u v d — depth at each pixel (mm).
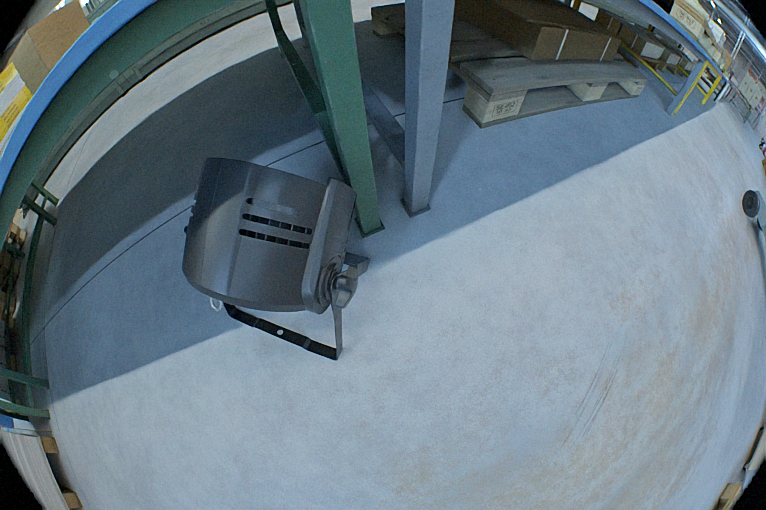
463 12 742
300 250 296
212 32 1258
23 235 719
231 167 249
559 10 623
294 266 295
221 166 250
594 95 719
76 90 81
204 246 256
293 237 287
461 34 699
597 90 693
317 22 173
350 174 385
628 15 1941
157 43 111
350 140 326
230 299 264
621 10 1863
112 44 81
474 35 704
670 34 239
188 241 274
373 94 561
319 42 192
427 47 239
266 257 272
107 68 94
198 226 259
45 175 941
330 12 168
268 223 288
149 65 1143
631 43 922
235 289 262
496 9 607
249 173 251
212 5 114
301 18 805
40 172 859
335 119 286
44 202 654
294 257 292
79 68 70
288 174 270
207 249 255
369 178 414
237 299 265
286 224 308
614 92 795
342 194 321
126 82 1104
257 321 500
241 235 259
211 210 253
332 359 466
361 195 444
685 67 1137
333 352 478
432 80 286
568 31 541
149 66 1150
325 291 327
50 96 51
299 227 322
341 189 317
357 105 280
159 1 81
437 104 327
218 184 251
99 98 1000
